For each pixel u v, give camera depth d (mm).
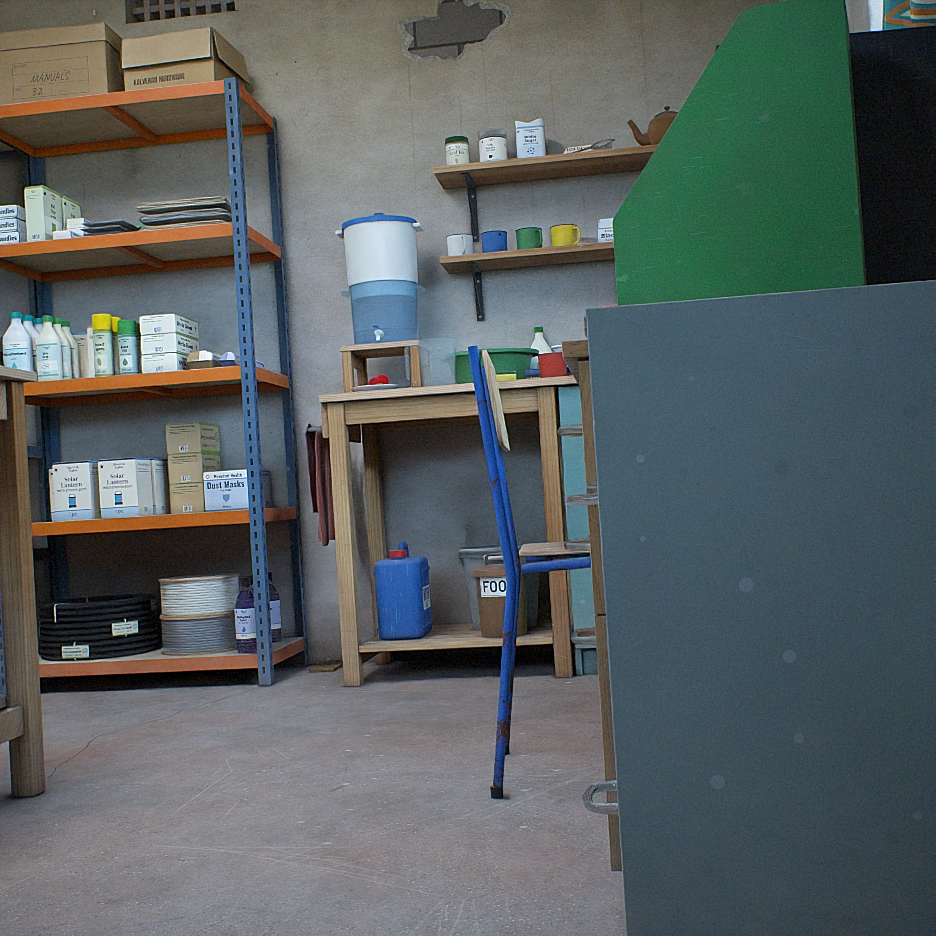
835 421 1153
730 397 1166
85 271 4404
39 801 2446
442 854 1911
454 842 1973
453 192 4236
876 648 1145
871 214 1381
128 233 3918
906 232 1378
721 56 1282
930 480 1140
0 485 2508
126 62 4005
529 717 3026
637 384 1179
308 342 4298
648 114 4147
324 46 4305
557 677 3628
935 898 1134
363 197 4278
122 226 4067
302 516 4292
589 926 1557
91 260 4269
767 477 1161
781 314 1161
